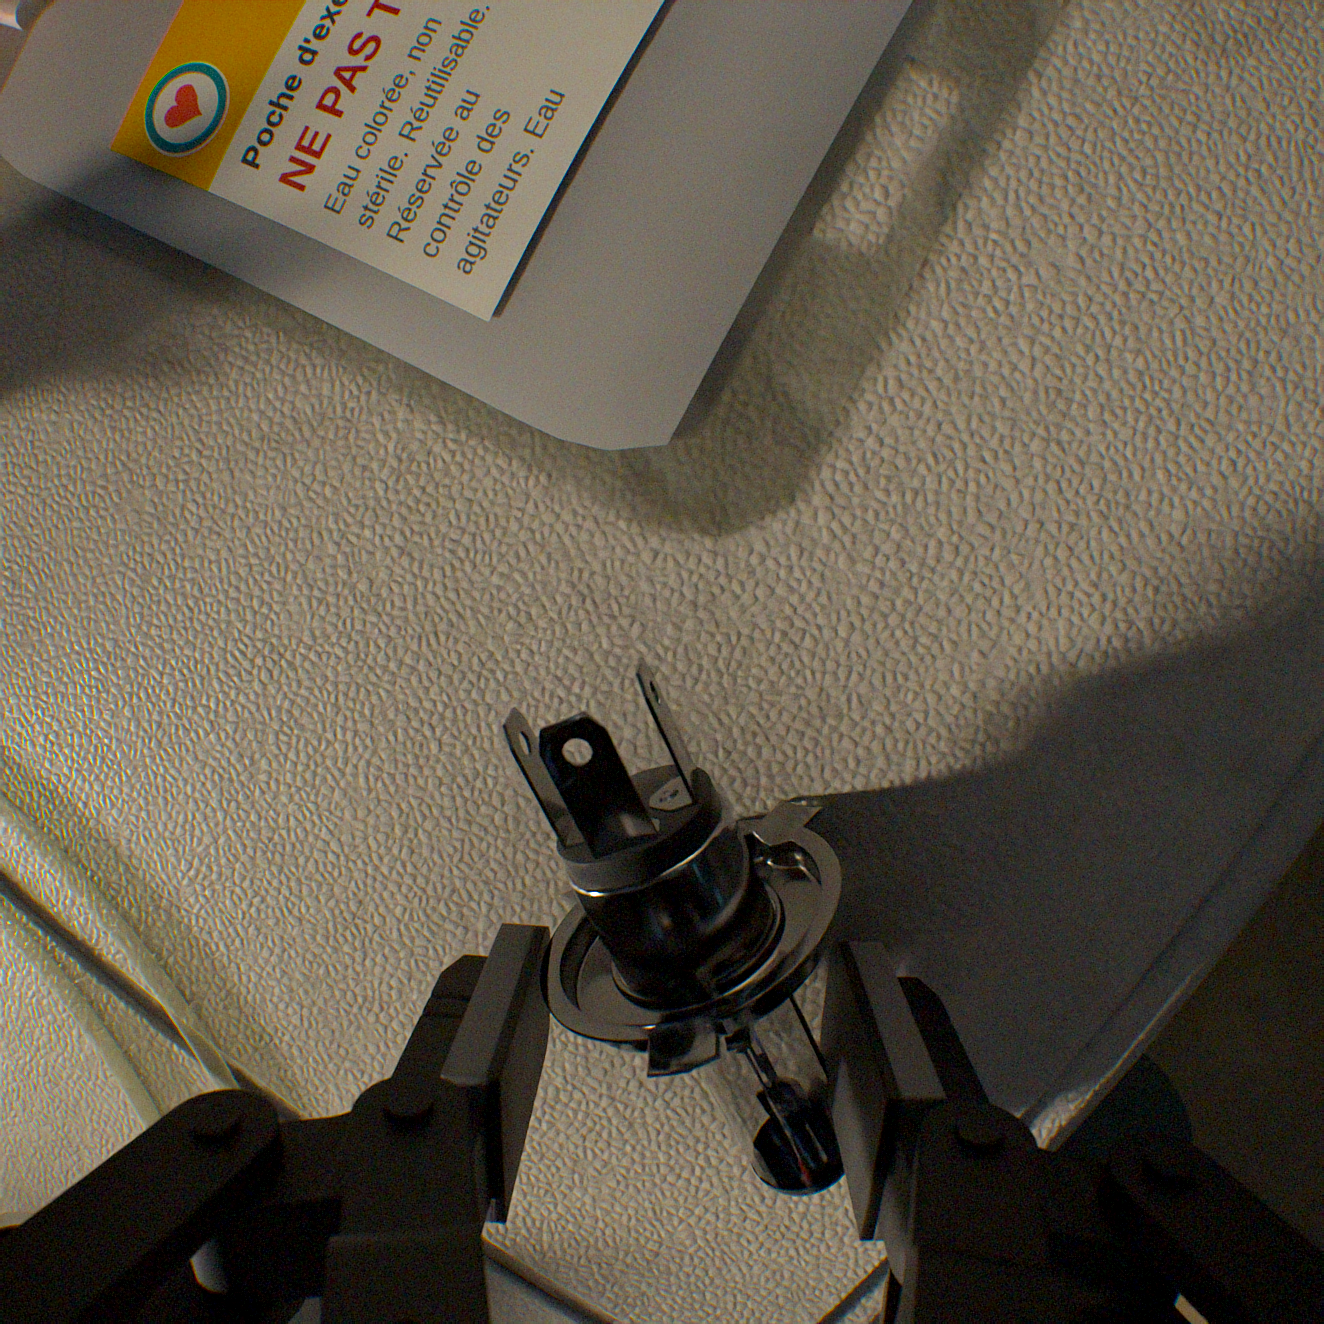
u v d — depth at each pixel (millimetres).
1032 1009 128
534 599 132
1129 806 122
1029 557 121
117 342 138
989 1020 129
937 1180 74
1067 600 120
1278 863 122
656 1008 104
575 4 117
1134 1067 560
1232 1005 831
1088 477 118
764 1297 140
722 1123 137
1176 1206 69
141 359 138
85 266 138
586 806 97
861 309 119
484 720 135
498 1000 103
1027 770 124
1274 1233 64
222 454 137
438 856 139
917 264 117
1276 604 116
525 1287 148
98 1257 58
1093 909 125
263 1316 73
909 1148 85
